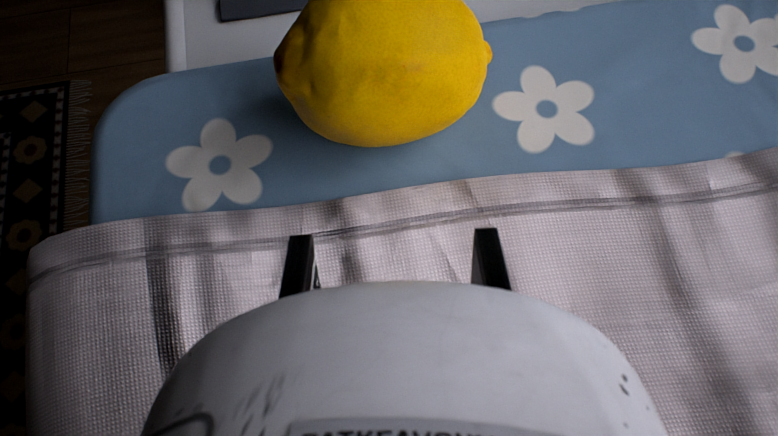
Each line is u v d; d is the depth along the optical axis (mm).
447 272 186
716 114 210
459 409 63
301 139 209
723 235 190
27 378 182
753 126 207
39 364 177
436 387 65
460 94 176
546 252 188
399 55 161
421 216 194
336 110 169
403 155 205
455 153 205
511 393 66
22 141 1233
